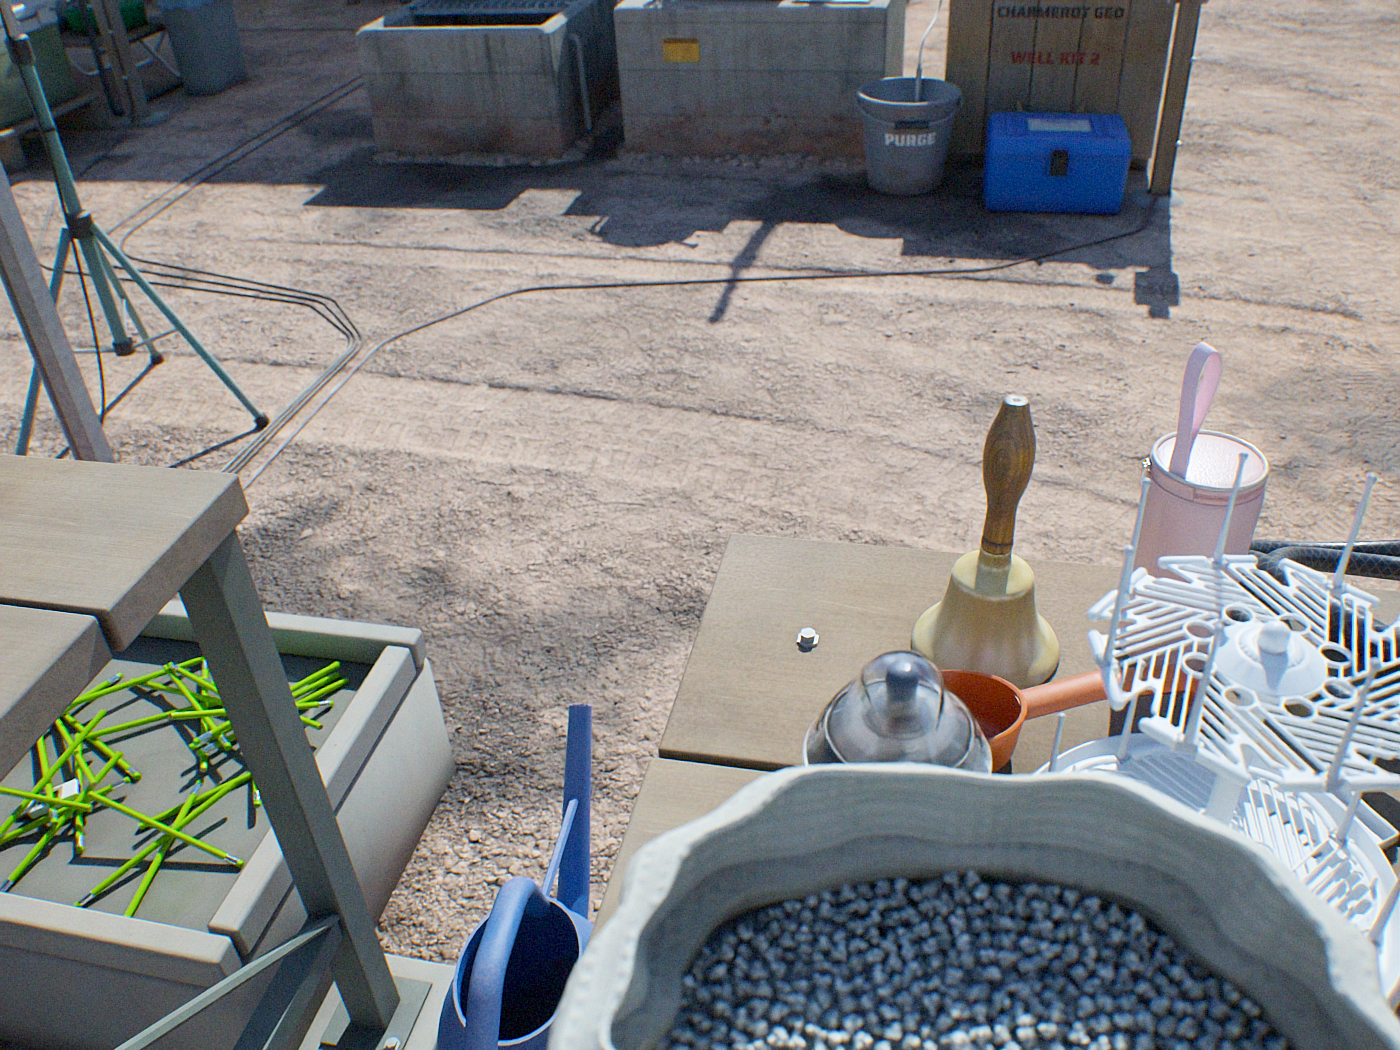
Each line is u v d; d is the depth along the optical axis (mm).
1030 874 353
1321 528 1890
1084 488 2017
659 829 564
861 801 356
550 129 3584
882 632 675
